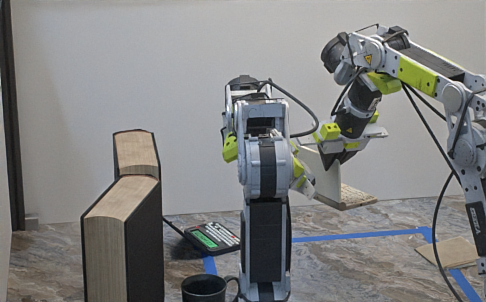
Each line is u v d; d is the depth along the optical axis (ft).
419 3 8.234
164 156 8.275
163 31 7.984
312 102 8.335
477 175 6.019
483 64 8.466
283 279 5.825
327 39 8.203
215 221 8.319
